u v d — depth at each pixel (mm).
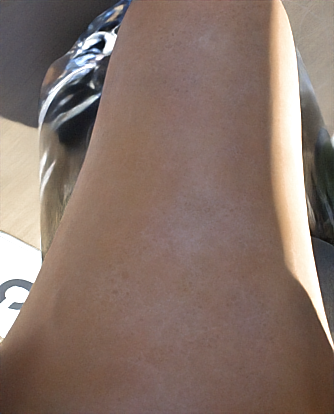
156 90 194
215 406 175
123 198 190
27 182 354
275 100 196
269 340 182
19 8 311
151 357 177
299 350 185
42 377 182
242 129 191
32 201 360
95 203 194
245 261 185
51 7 311
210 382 176
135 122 194
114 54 205
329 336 197
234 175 189
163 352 177
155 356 177
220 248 185
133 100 196
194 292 181
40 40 318
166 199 187
